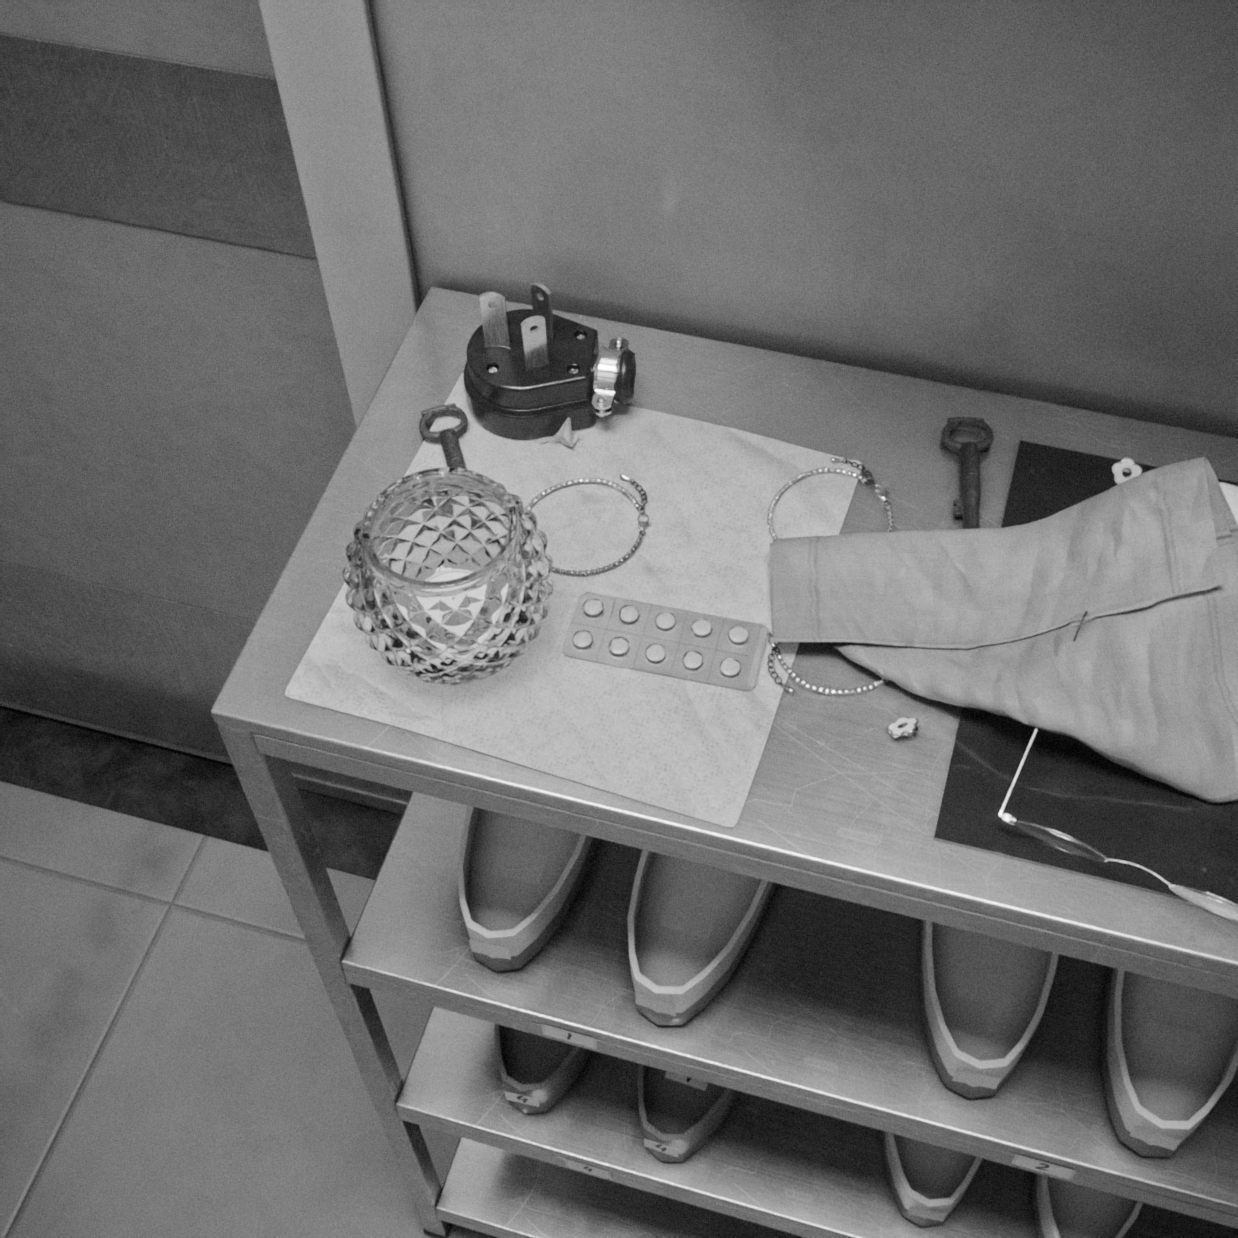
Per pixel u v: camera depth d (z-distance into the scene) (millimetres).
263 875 1710
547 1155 1214
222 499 1385
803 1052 989
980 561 837
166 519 1434
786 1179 1185
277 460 1320
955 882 752
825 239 884
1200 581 782
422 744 804
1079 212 824
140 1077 1590
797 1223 1170
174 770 1784
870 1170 1187
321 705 818
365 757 809
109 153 1103
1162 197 803
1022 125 795
